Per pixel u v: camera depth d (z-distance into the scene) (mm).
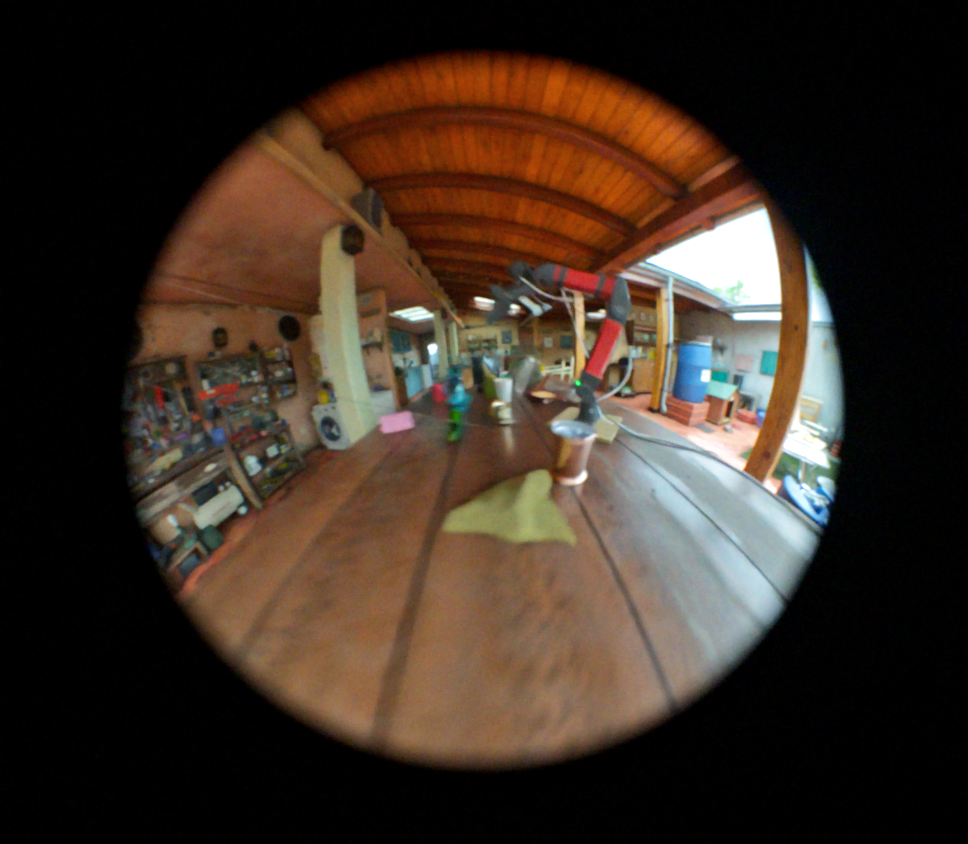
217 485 573
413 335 6467
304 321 1887
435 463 417
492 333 7044
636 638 59
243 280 604
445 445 503
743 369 1546
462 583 157
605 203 802
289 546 157
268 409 1404
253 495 820
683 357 1702
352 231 733
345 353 1007
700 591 63
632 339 3206
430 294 2686
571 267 2122
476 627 107
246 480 787
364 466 407
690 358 1586
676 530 149
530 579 155
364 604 117
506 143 491
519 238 1766
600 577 136
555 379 1440
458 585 154
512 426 592
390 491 321
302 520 215
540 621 107
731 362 1839
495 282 3335
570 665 59
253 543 131
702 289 1413
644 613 78
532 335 7022
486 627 107
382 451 484
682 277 1521
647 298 2795
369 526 233
